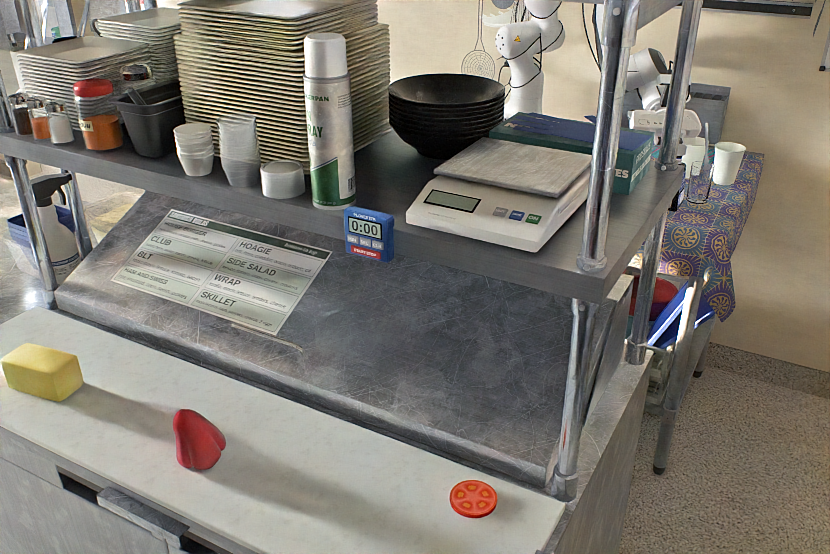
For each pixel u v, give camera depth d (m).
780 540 2.247
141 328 1.510
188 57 1.249
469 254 1.026
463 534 1.073
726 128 2.613
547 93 2.874
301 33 1.202
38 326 1.557
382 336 1.361
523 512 1.109
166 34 1.491
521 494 1.141
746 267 2.784
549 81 2.850
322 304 1.438
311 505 1.122
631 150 1.155
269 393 1.359
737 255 2.782
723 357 2.974
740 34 2.468
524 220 1.015
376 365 1.324
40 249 1.578
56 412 1.313
